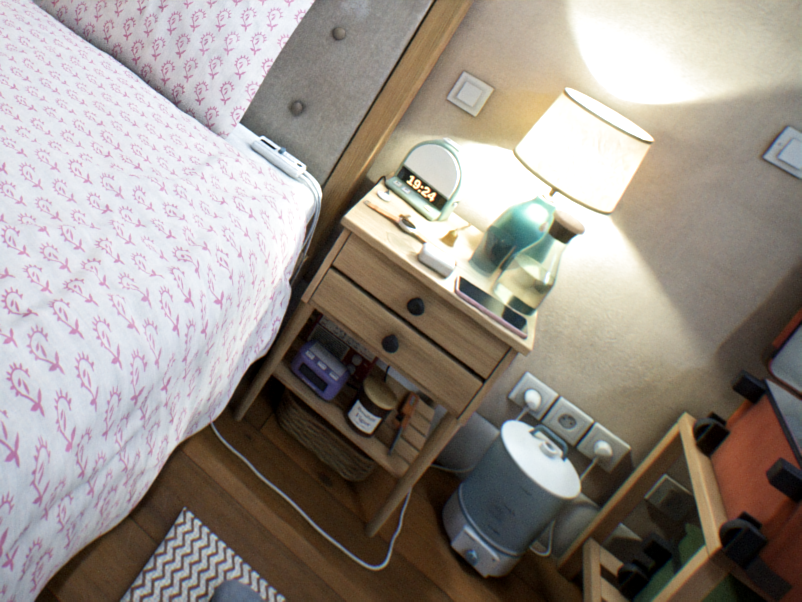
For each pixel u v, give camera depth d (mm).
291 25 1689
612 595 1559
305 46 1794
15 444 743
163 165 1371
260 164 1544
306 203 1641
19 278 921
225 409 1692
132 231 1128
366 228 1490
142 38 1682
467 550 1607
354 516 1591
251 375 1837
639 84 1641
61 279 967
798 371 1513
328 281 1543
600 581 1581
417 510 1695
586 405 1737
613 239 1686
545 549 1781
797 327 1476
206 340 1124
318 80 1786
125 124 1425
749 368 1591
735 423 1469
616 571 1632
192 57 1647
